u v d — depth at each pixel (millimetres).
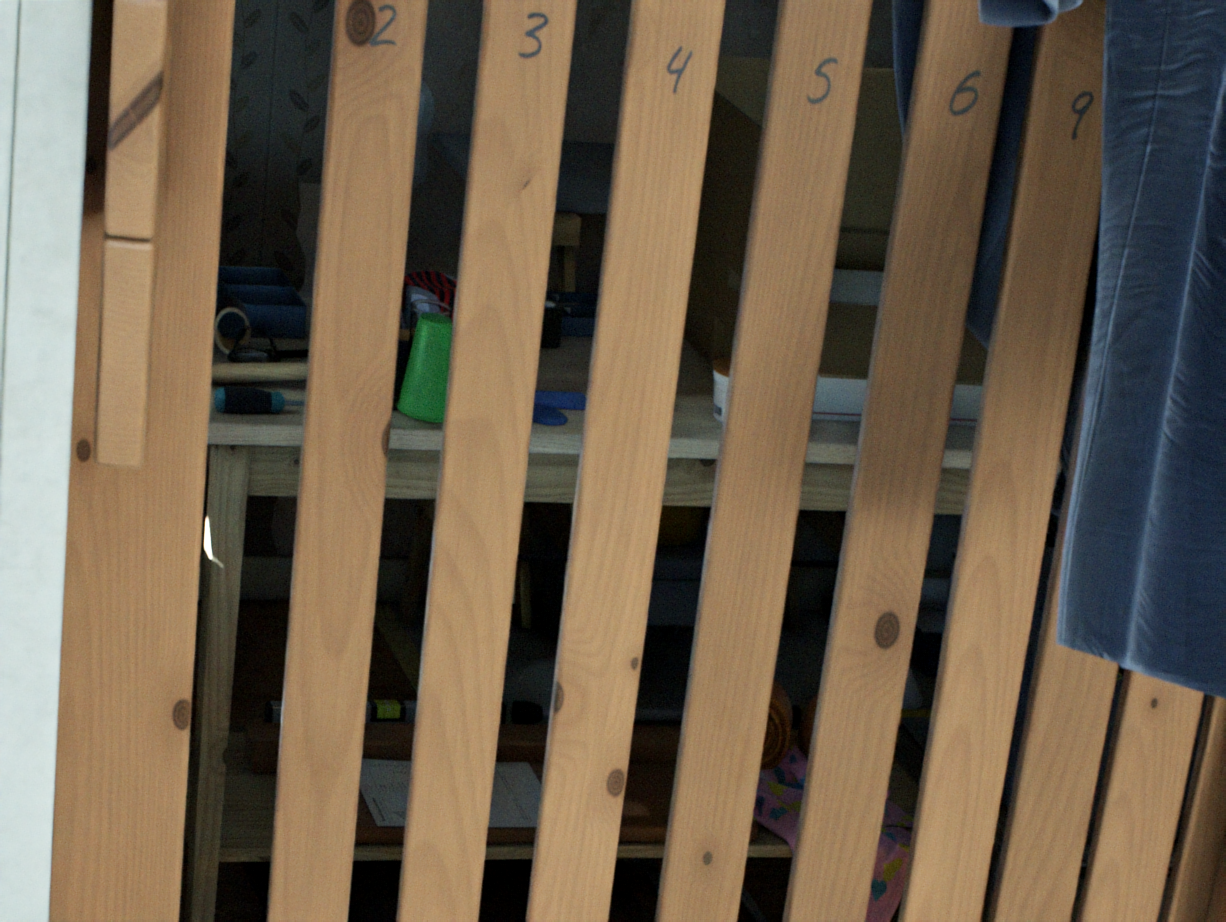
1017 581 2145
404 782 4855
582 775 2209
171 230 1966
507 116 1987
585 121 6092
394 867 4924
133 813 2159
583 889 2252
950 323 2058
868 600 2151
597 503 2113
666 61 1972
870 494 2114
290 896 2249
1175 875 2262
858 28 1964
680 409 4657
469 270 2034
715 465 4625
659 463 2100
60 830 2164
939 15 1961
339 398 2074
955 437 4712
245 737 4929
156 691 2116
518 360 2064
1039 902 2264
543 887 2250
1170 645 1901
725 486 2109
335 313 2046
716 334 4844
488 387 2073
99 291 1984
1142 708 2193
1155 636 1899
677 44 1967
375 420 2082
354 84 1975
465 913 2259
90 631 2094
